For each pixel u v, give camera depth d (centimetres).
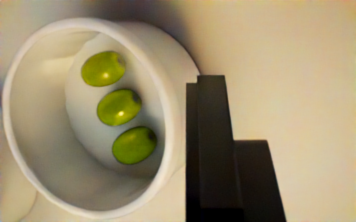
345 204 23.1
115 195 24.6
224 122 8.0
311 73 22.7
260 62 23.6
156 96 25.5
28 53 23.9
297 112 23.3
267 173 8.2
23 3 28.6
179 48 24.2
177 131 21.2
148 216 27.8
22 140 25.2
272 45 23.2
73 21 21.8
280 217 7.3
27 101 25.3
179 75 22.6
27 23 28.8
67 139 27.5
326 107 22.7
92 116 27.4
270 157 8.6
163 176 21.4
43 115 26.4
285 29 22.8
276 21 22.9
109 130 27.1
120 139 25.0
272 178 8.1
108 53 24.8
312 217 23.9
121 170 27.2
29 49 23.5
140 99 25.4
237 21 23.6
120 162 25.4
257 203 7.6
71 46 25.8
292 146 23.7
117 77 24.9
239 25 23.6
